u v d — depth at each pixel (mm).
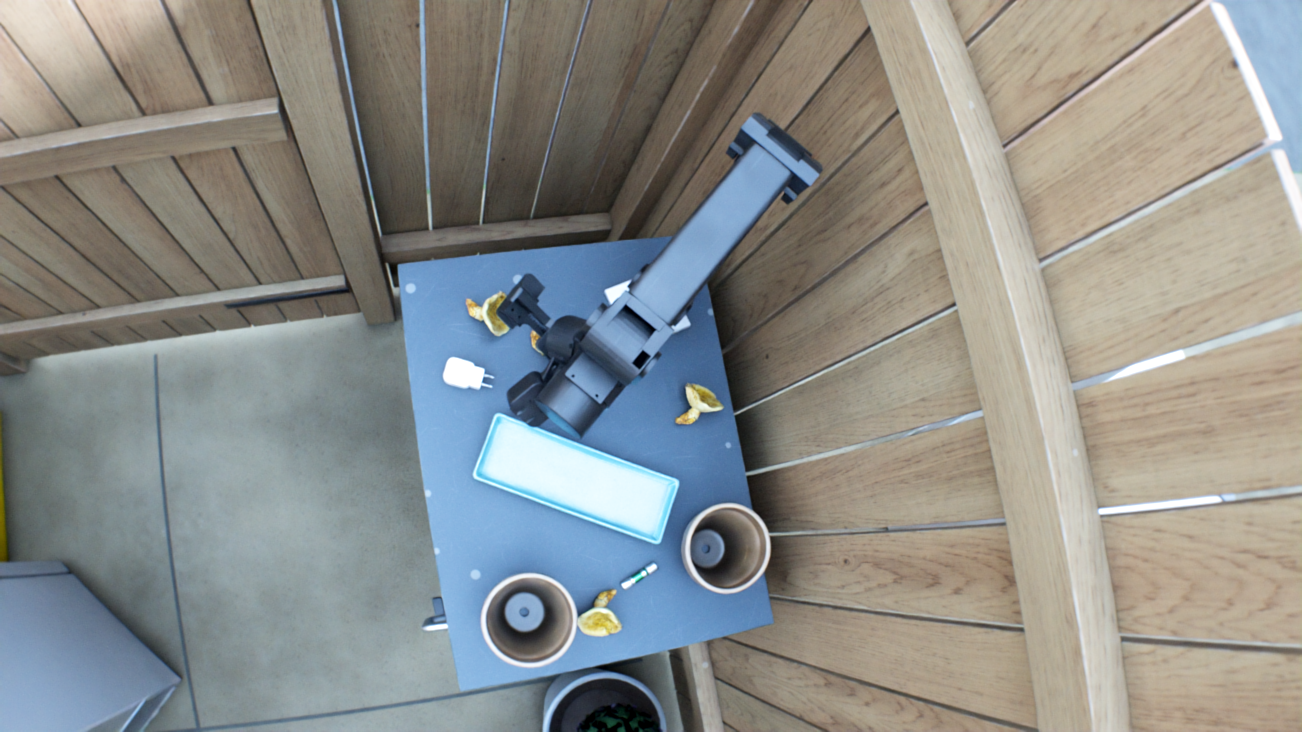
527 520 989
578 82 1185
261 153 1054
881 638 887
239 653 1676
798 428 1054
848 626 967
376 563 1824
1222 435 424
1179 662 462
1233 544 418
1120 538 519
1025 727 642
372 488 1866
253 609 1713
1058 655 534
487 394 1014
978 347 607
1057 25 512
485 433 1002
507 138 1319
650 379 1077
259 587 1730
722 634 1016
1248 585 406
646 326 718
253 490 1783
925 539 782
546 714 1570
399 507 1873
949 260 630
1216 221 412
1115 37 462
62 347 1623
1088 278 530
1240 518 412
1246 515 408
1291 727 368
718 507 955
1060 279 559
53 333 1458
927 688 794
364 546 1826
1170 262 453
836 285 908
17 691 1006
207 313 1589
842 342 911
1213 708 430
